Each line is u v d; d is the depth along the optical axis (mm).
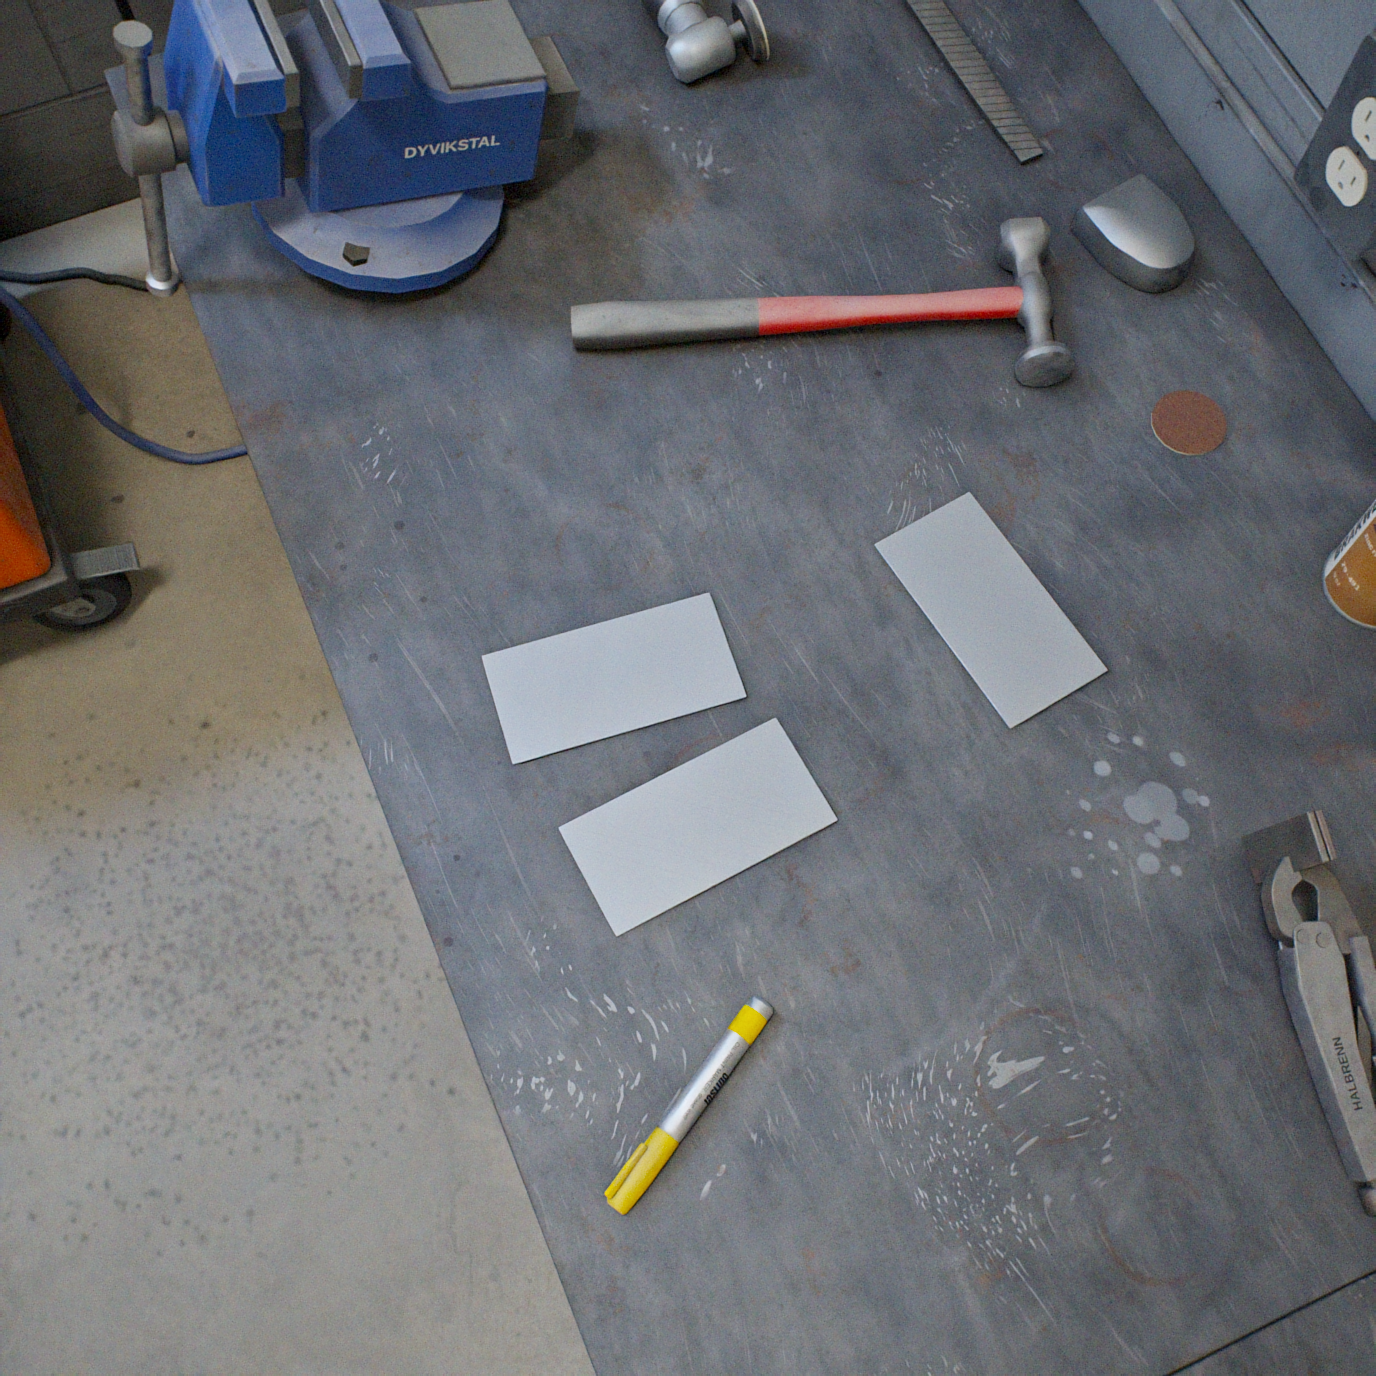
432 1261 1690
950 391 1058
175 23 939
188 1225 1701
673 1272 839
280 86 899
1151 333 1079
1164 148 1142
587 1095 874
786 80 1162
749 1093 876
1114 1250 846
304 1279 1682
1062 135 1146
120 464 2069
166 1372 1644
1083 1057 886
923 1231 849
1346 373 1059
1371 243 943
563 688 967
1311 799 948
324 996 1800
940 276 1095
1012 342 1074
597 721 958
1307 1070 885
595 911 915
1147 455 1041
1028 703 967
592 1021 890
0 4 1895
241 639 1973
